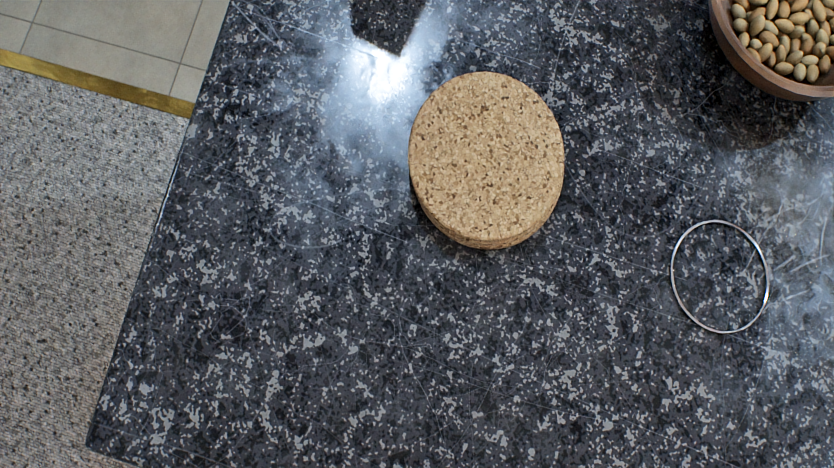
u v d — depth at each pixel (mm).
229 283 478
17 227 1434
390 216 492
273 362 466
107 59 1530
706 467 455
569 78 521
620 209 497
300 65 518
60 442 1333
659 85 521
